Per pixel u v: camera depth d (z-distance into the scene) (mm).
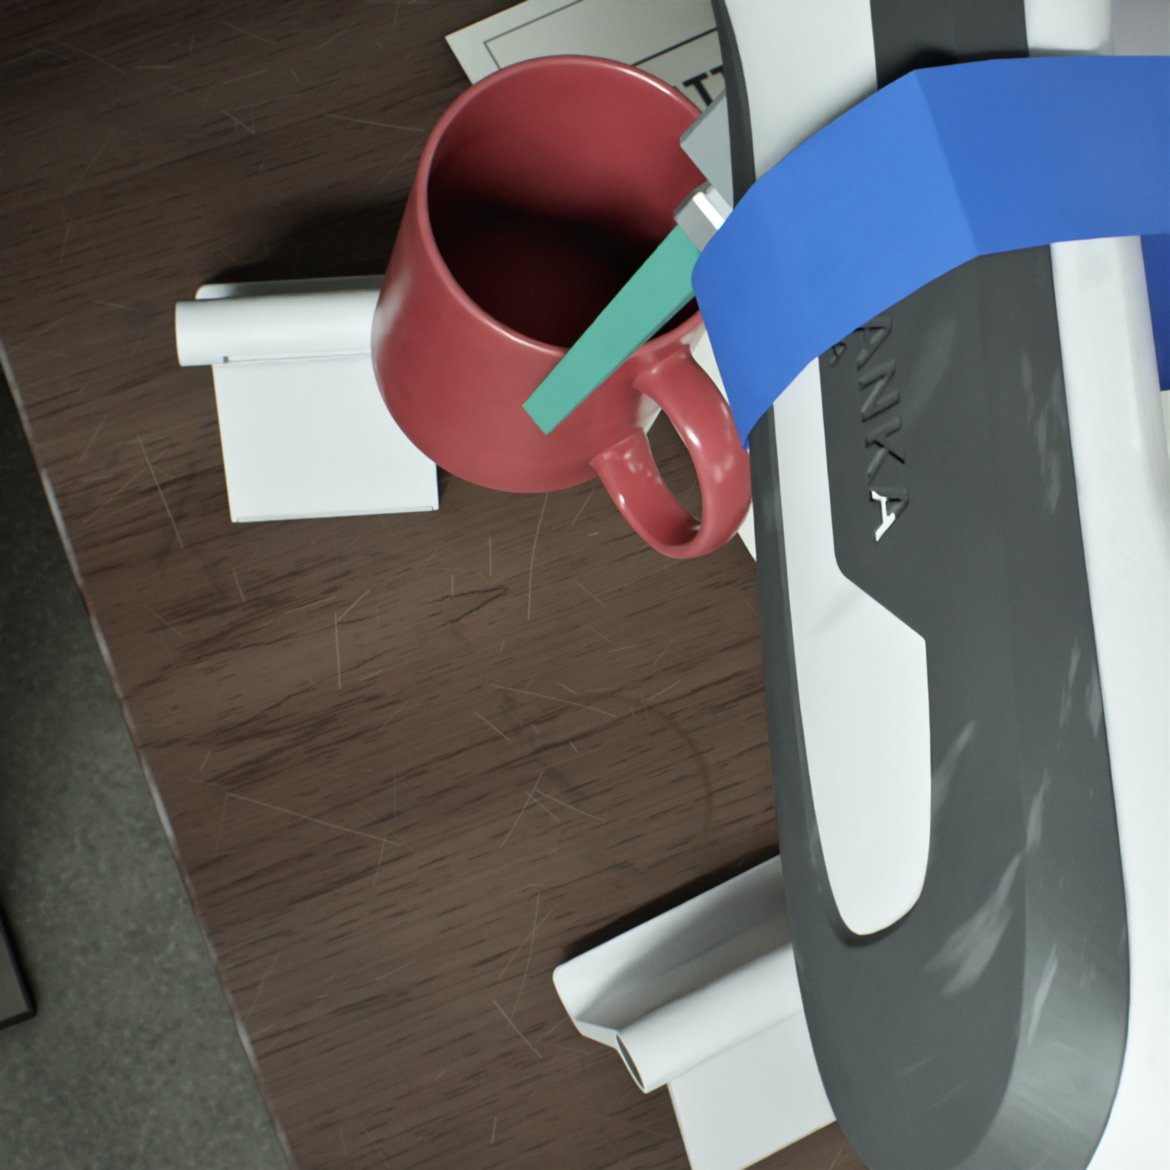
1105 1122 341
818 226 383
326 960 939
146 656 968
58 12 1048
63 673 1724
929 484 365
